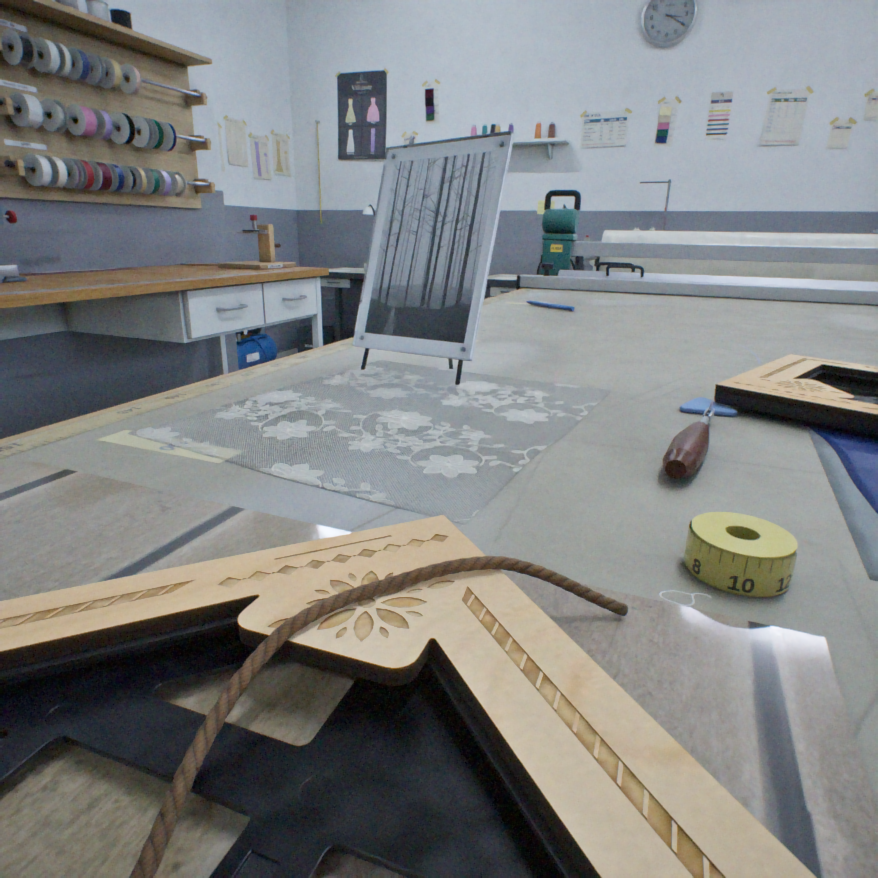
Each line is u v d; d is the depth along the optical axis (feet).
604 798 0.437
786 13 11.305
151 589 0.693
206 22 8.017
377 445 1.387
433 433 1.476
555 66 13.026
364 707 0.585
